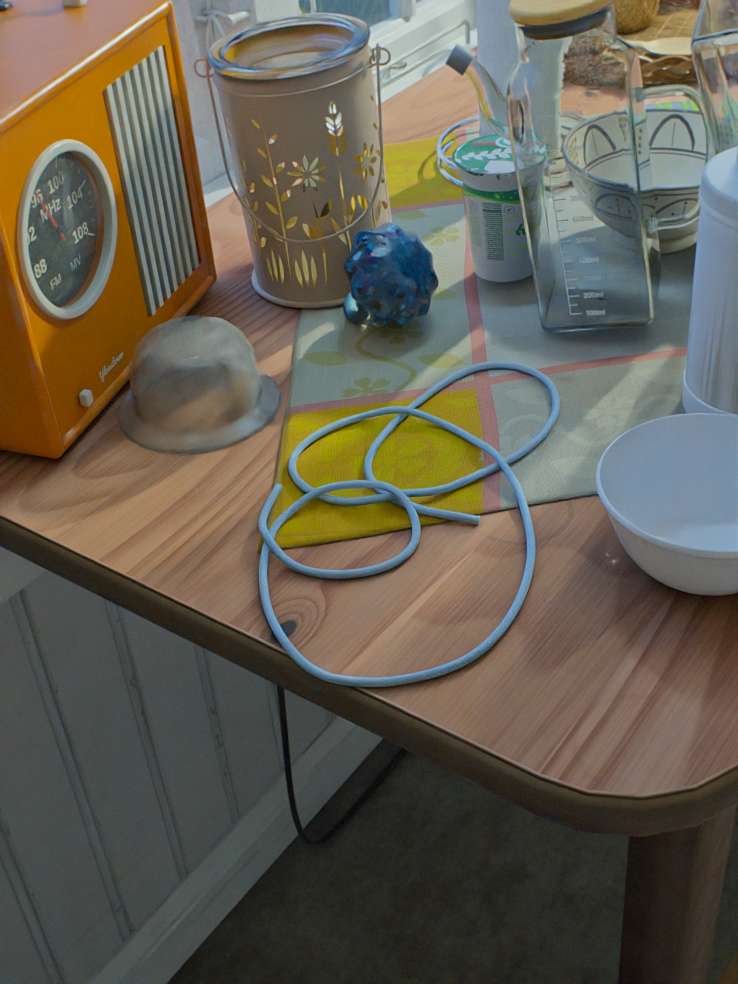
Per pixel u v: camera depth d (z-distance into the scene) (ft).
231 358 3.183
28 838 3.769
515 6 2.736
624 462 2.489
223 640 2.432
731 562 2.214
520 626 2.367
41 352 2.727
